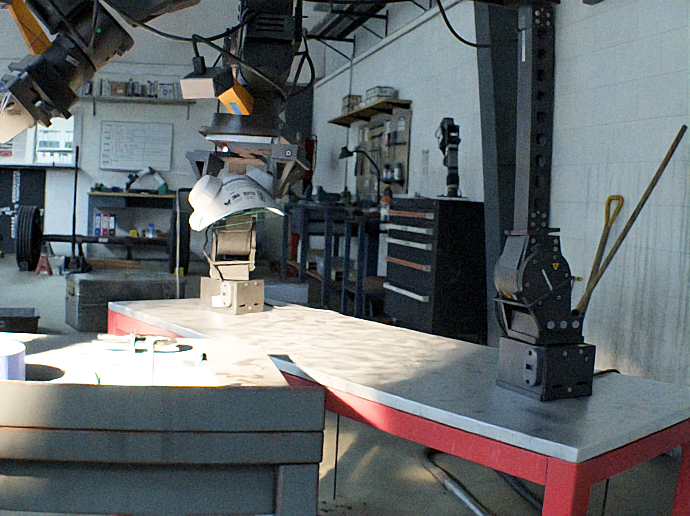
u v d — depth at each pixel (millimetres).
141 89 10665
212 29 10945
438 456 2913
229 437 654
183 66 10890
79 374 817
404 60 7174
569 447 750
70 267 8299
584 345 966
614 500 2448
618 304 3704
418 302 4946
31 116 702
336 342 1285
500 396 957
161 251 11036
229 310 1519
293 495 673
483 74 4386
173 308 1560
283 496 671
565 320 956
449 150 4885
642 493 2506
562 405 918
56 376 799
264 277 9245
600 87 3901
